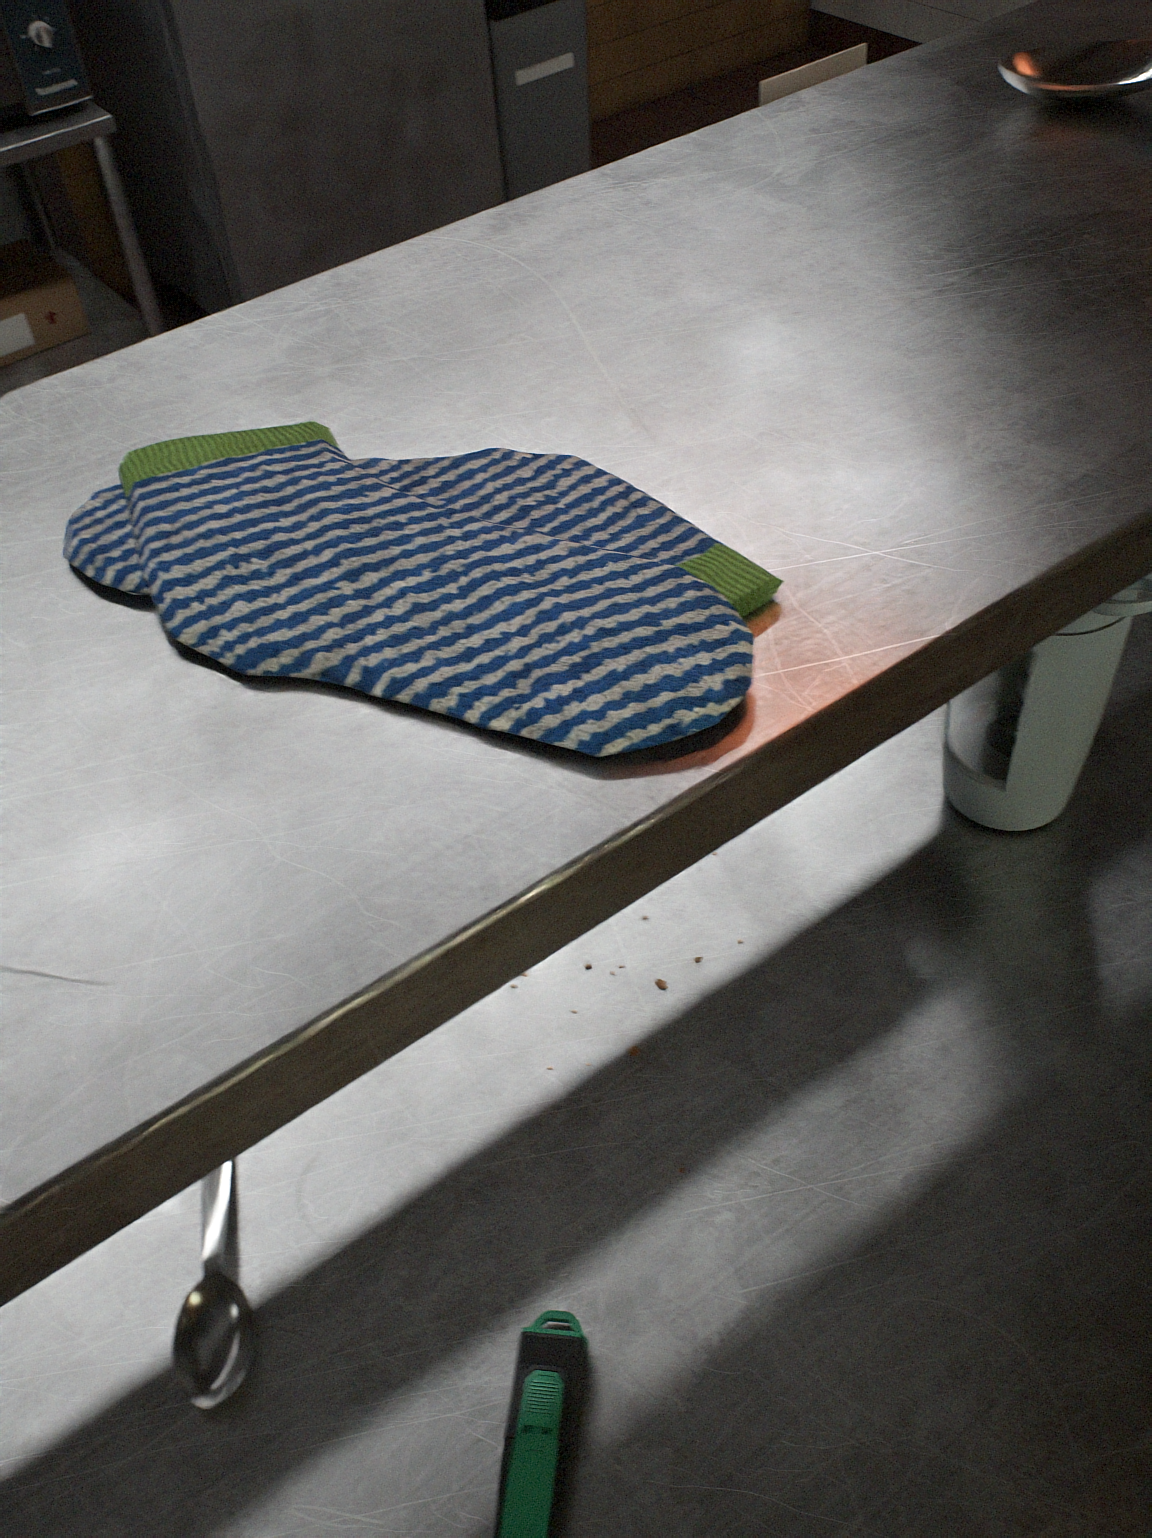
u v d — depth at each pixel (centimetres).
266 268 290.1
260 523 44.5
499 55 310.3
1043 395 49.7
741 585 42.0
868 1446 63.4
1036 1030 78.0
